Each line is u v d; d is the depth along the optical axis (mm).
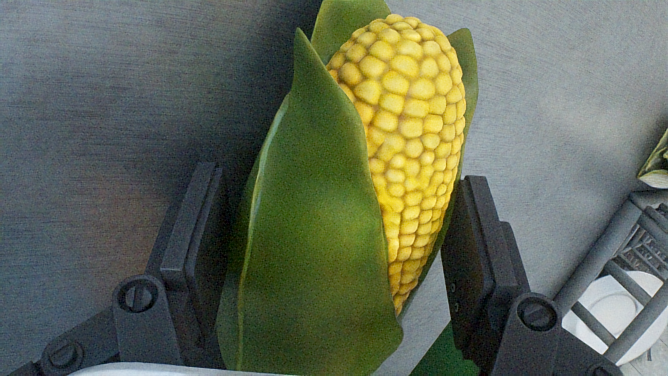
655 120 356
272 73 139
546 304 104
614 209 432
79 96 111
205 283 117
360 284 121
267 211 127
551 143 264
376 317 128
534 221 320
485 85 197
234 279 138
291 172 119
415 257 125
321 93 100
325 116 103
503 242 113
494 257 109
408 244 120
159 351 90
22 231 122
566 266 447
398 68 106
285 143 120
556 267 426
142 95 121
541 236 348
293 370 140
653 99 325
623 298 494
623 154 353
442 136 113
